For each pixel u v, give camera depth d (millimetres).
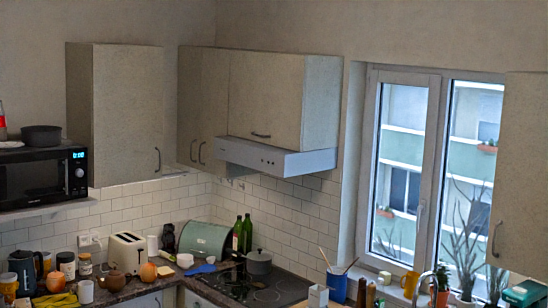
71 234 3499
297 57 3050
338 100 3258
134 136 3329
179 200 4029
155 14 3687
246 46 3821
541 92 2170
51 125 3321
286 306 3216
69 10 3294
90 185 3224
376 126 3307
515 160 2263
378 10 3053
